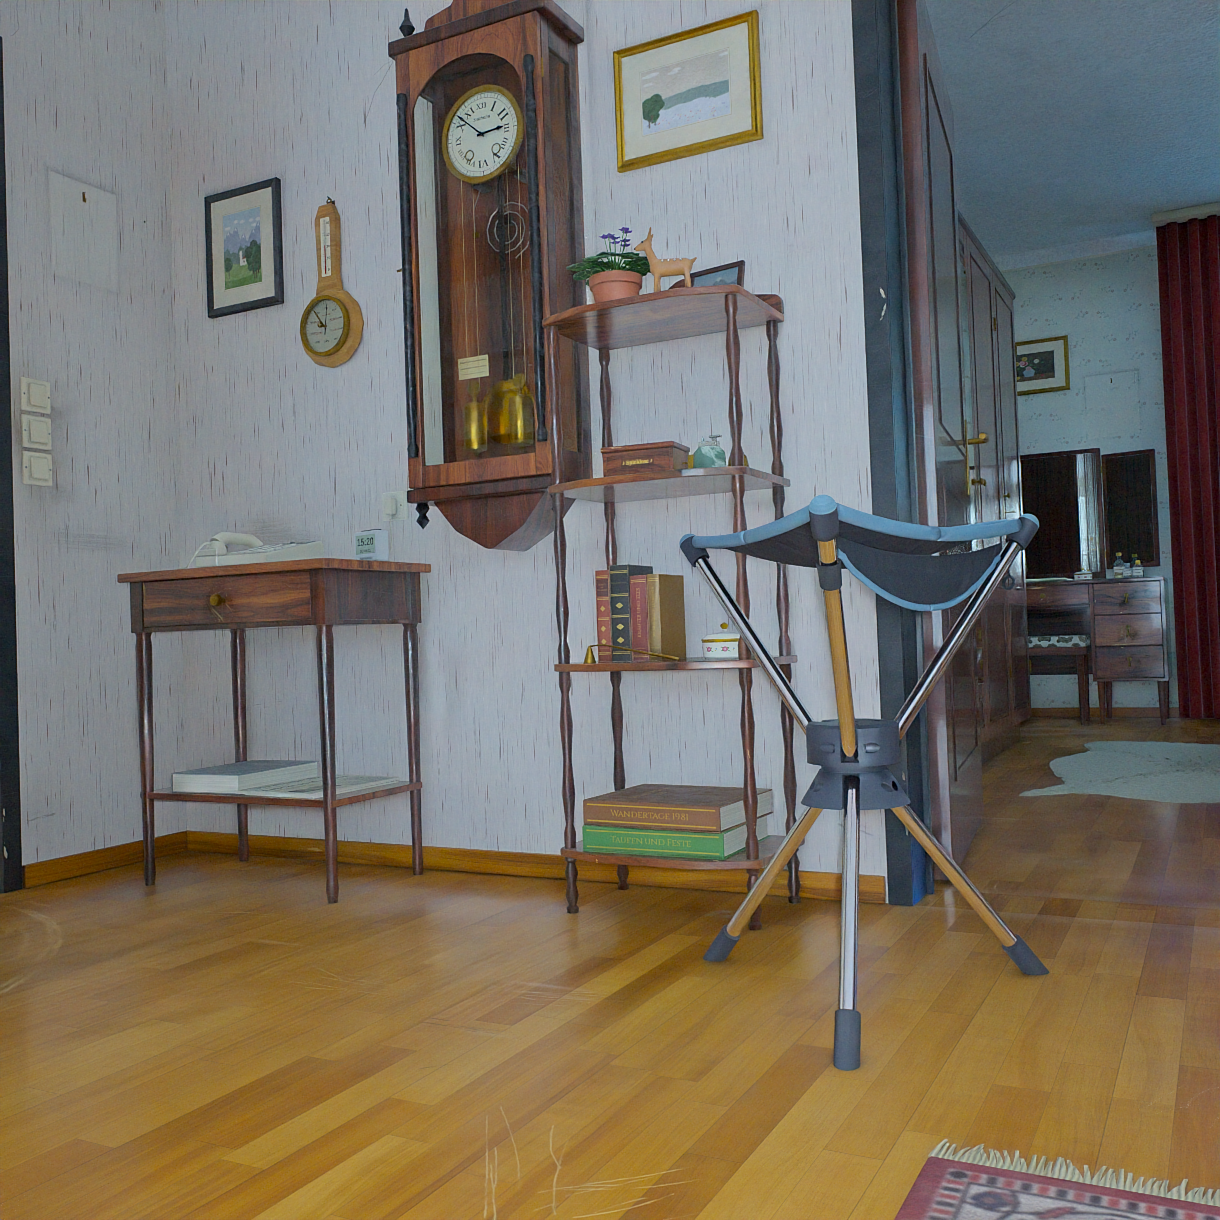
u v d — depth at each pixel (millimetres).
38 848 2840
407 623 2788
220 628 2664
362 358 2966
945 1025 1623
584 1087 1448
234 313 3166
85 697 2974
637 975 1910
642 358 2599
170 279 3275
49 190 2945
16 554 2822
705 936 2137
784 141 2448
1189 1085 1388
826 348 2403
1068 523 6399
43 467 2878
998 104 4621
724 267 2386
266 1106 1424
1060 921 2153
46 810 2863
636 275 2404
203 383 3223
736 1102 1385
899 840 2318
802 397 2427
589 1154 1261
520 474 2528
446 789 2839
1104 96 4583
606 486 2290
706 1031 1633
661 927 2213
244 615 2626
